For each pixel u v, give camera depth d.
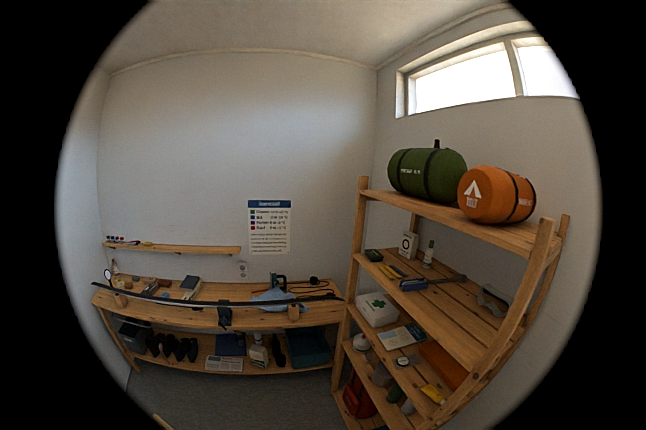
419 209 0.554
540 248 0.217
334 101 1.395
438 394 0.430
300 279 1.614
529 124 0.440
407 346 0.725
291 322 1.120
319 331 1.593
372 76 1.427
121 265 1.114
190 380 1.100
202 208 1.286
